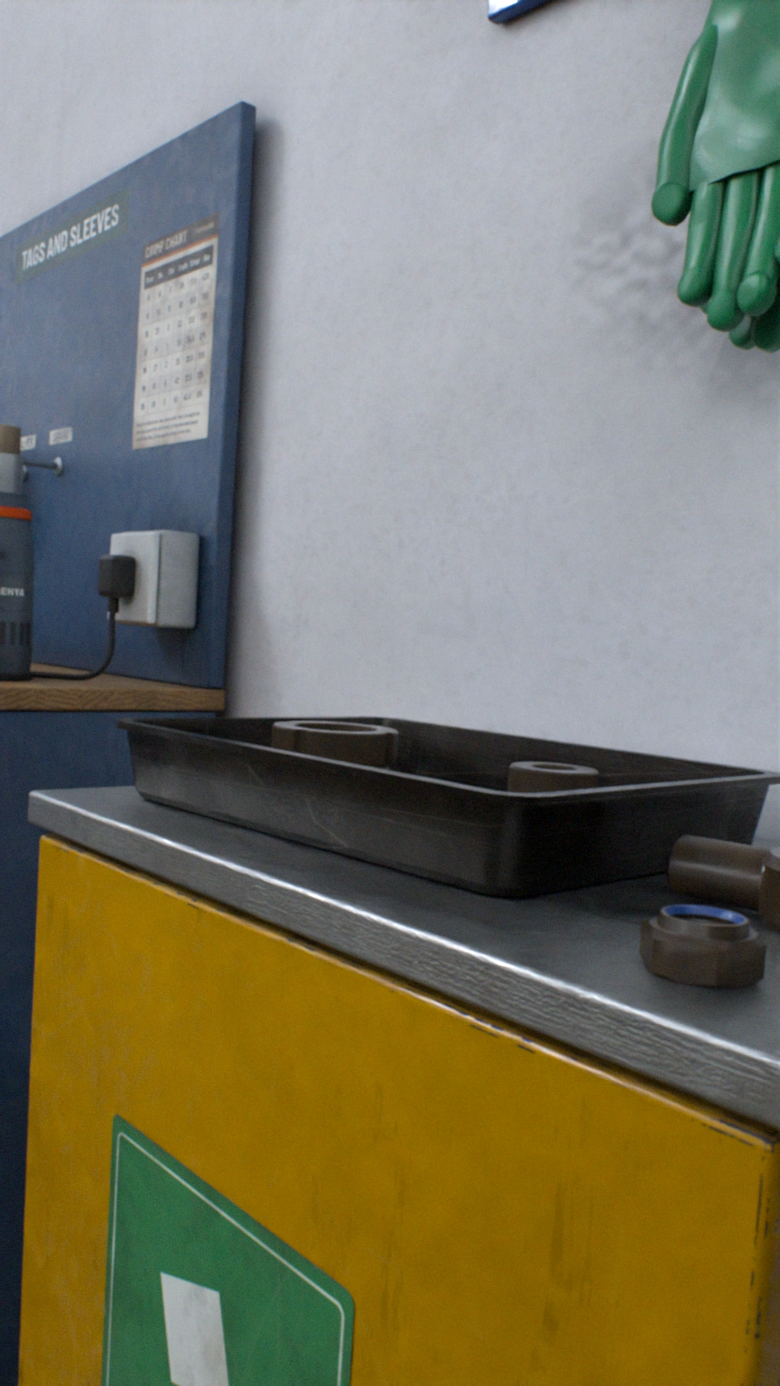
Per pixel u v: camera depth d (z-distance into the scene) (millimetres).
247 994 499
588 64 771
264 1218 488
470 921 427
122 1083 586
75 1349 625
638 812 506
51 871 652
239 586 1089
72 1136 629
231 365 1060
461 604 860
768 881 441
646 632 731
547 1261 367
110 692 1004
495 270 836
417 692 896
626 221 746
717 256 592
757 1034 319
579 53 777
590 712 765
